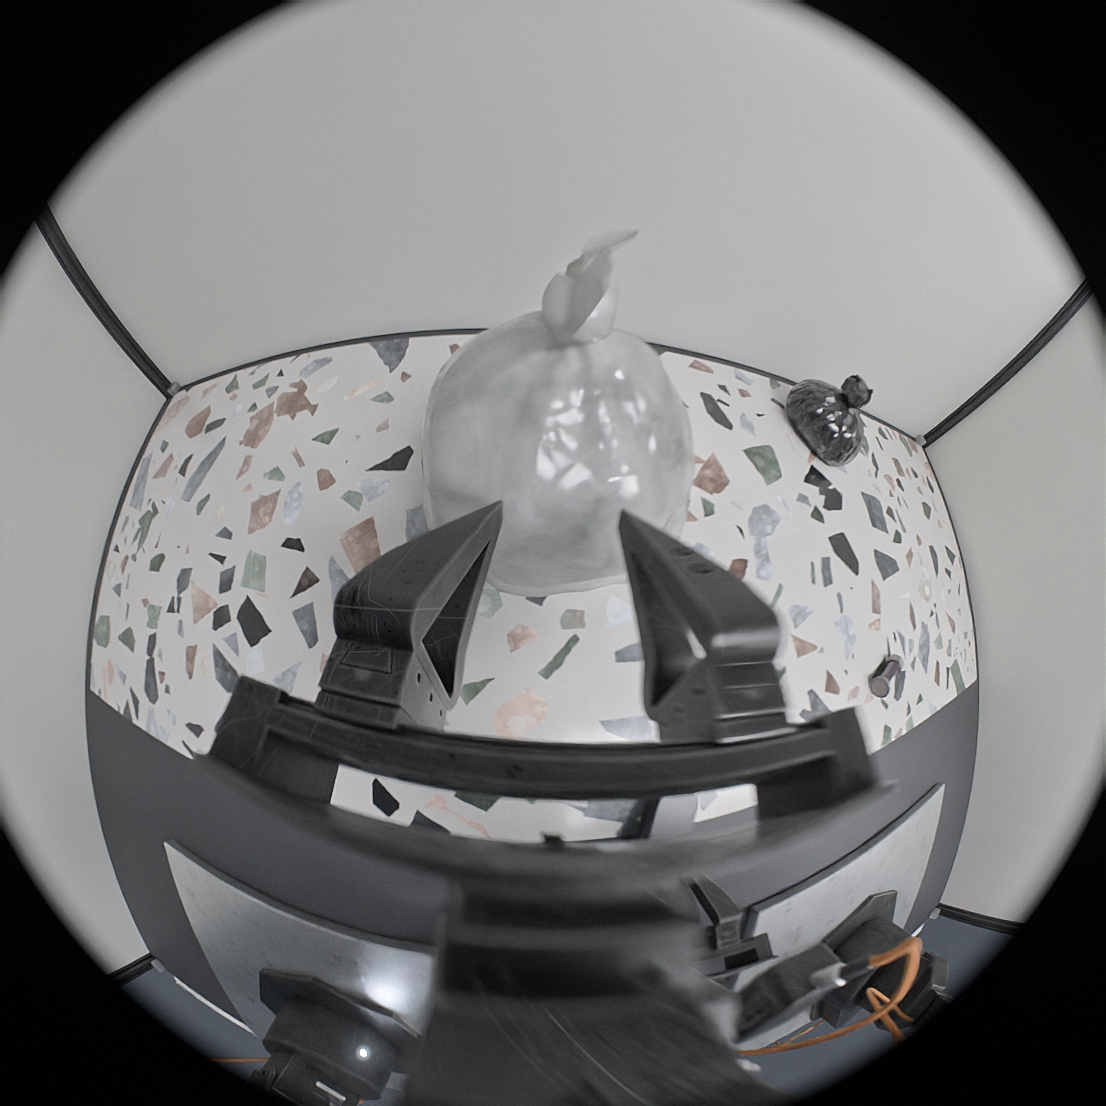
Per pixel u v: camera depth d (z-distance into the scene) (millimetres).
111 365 167
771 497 302
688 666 97
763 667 63
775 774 66
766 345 336
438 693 82
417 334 346
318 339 330
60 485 123
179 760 165
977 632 270
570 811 202
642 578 113
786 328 301
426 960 128
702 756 52
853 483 328
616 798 66
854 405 264
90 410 153
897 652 255
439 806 196
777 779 63
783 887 169
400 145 130
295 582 240
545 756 53
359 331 333
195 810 150
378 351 333
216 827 150
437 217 211
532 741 57
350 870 166
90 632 176
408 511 268
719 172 147
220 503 257
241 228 148
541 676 234
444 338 343
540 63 67
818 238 174
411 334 346
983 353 159
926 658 254
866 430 375
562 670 237
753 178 141
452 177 172
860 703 235
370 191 168
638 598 110
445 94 89
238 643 217
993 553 246
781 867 179
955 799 171
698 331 339
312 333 318
